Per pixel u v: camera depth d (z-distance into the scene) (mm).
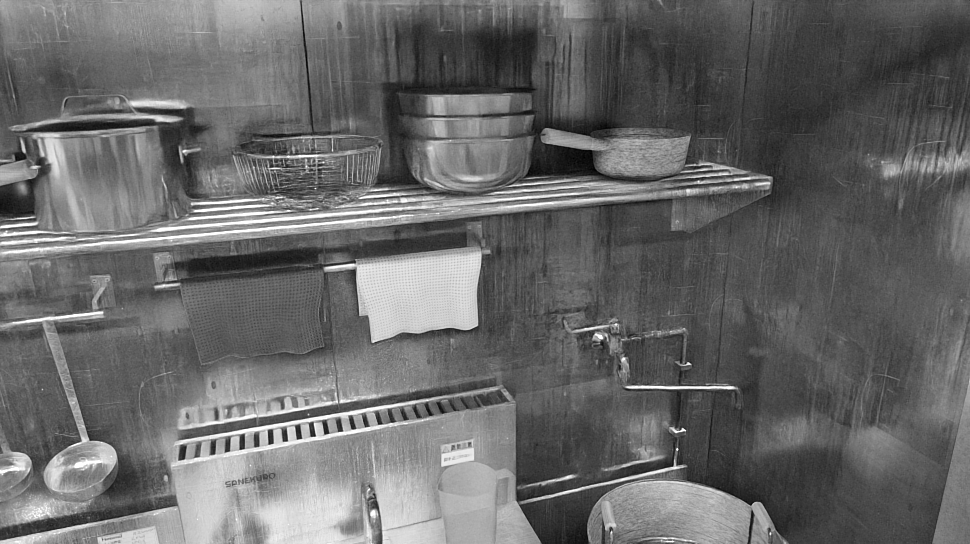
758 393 1544
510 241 1405
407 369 1416
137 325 1221
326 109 1215
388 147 1270
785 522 1506
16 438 1213
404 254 1277
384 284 1272
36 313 1164
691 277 1577
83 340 1200
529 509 1586
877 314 1212
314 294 1237
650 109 1418
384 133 1260
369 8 1189
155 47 1104
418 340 1405
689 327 1618
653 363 1616
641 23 1356
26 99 1069
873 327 1224
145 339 1233
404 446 1347
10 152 986
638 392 1627
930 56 1064
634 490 1475
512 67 1299
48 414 1218
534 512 1593
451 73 1266
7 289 1139
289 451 1272
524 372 1509
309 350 1266
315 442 1283
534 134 1186
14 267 1133
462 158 1067
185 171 1033
